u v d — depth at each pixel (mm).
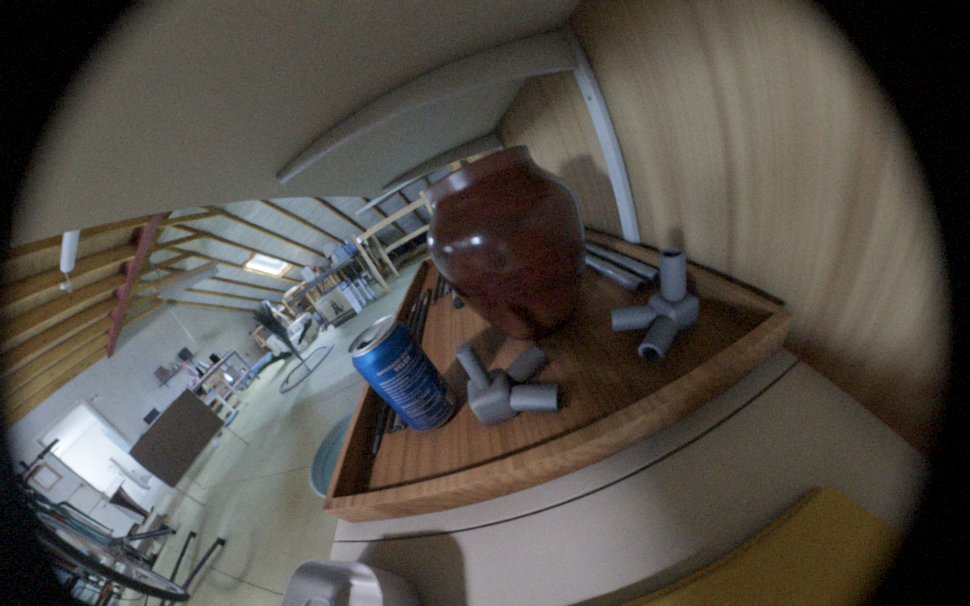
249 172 184
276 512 795
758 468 88
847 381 71
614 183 288
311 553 579
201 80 57
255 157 169
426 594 123
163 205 113
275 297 5530
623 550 103
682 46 88
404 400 217
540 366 235
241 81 79
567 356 251
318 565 129
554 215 189
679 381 134
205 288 3582
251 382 3821
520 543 135
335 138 223
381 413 304
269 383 2822
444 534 161
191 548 718
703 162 147
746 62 58
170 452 946
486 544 143
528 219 185
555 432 188
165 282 1857
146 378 2369
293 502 816
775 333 113
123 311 1546
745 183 117
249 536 710
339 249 2826
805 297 100
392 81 185
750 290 158
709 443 121
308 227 3924
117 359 1898
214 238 2750
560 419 196
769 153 84
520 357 236
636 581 85
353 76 147
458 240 205
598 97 210
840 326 74
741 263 158
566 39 173
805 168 64
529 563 121
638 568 90
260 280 4560
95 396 1399
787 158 73
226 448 1742
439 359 363
